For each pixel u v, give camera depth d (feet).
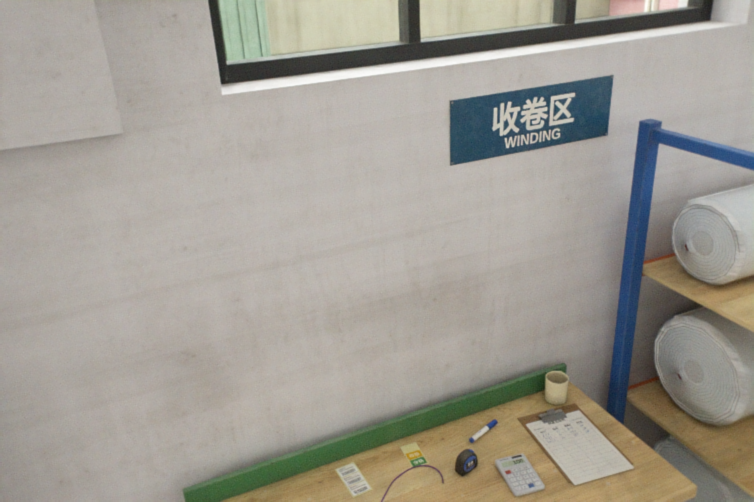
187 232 5.732
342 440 6.997
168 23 5.075
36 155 5.046
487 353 7.702
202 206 5.700
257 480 6.737
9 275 5.285
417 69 6.037
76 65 4.757
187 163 5.516
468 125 6.457
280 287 6.293
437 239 6.822
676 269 7.703
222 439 6.661
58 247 5.353
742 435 7.768
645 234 7.526
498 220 7.050
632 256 7.604
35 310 5.464
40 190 5.146
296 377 6.747
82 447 6.081
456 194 6.712
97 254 5.496
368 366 7.069
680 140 6.672
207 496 6.560
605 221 7.682
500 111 6.545
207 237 5.820
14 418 5.729
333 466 7.000
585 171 7.284
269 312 6.344
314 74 6.083
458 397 7.524
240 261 6.030
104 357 5.848
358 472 6.891
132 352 5.935
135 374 6.025
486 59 6.301
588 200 7.458
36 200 5.161
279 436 6.934
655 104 7.331
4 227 5.142
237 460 6.830
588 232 7.639
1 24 4.496
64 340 5.651
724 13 7.642
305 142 5.861
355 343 6.888
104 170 5.277
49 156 5.084
